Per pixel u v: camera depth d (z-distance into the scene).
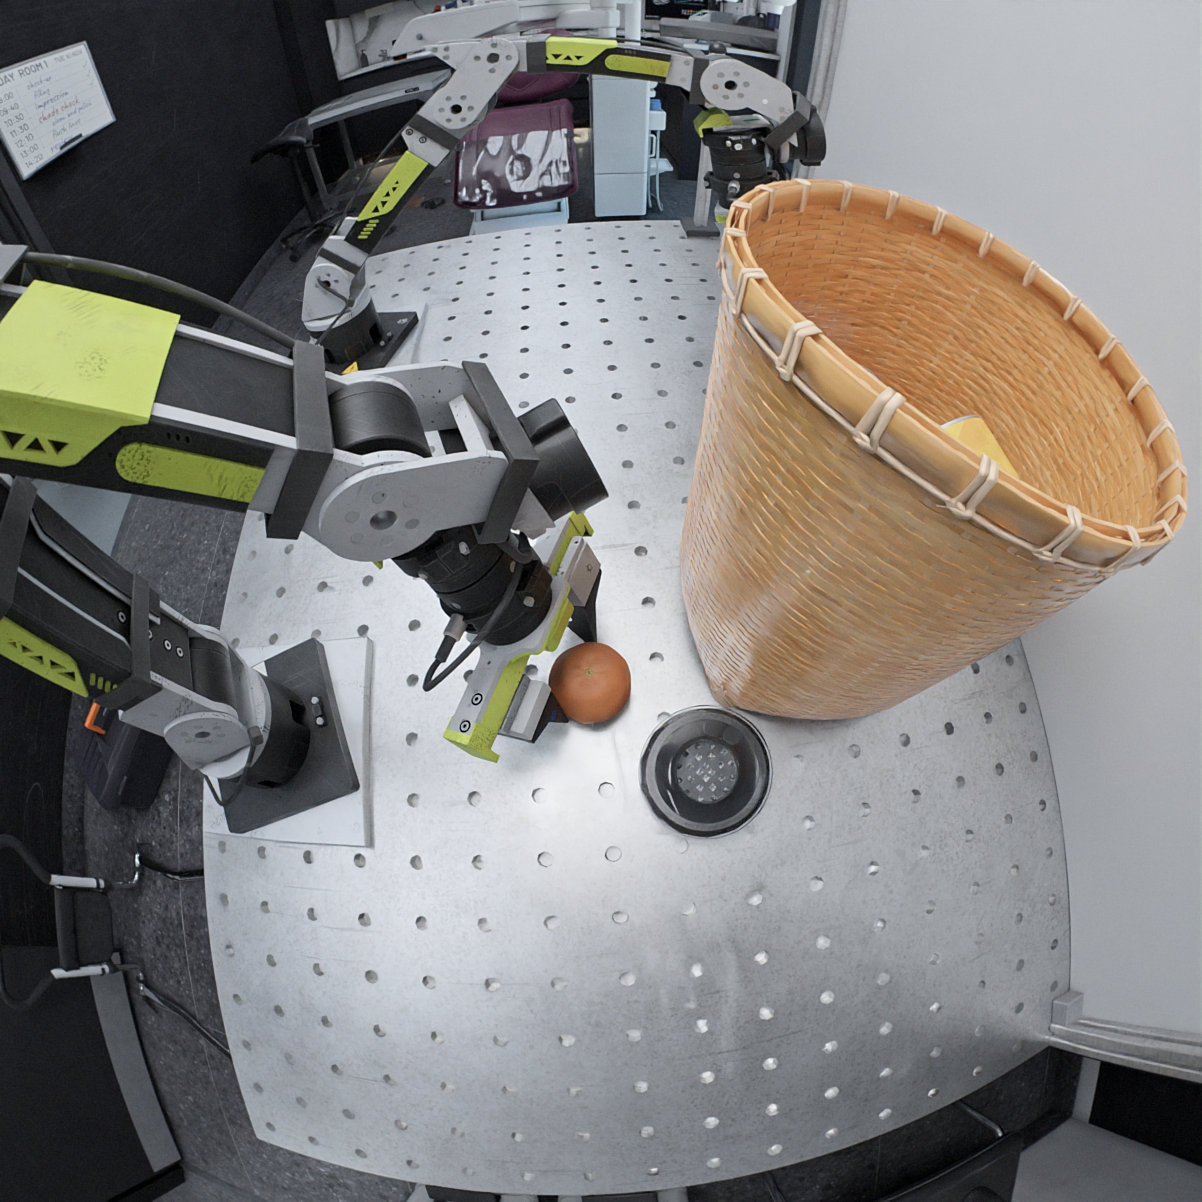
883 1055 0.288
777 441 0.189
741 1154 0.254
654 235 0.740
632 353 0.597
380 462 0.178
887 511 0.162
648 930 0.349
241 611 0.457
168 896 0.925
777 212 0.219
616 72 0.281
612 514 0.498
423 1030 0.307
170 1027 0.740
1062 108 0.161
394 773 0.397
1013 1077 0.693
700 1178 0.243
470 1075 0.291
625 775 0.400
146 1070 0.619
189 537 1.393
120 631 0.189
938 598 0.181
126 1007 0.705
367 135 2.669
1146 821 0.248
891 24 0.277
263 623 0.452
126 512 1.456
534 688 0.334
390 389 0.205
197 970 0.846
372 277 0.710
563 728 0.415
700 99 0.306
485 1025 0.313
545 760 0.405
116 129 0.634
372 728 0.413
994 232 0.338
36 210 0.483
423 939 0.342
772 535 0.228
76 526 1.452
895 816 0.379
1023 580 0.150
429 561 0.243
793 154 0.355
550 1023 0.316
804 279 0.278
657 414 0.552
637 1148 0.262
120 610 0.193
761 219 0.214
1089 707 0.339
